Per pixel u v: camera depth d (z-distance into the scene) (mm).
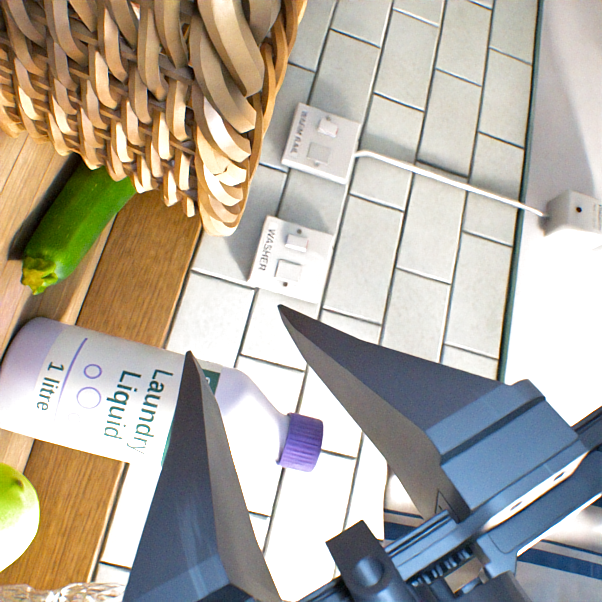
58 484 481
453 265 650
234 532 119
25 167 314
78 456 491
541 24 791
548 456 106
